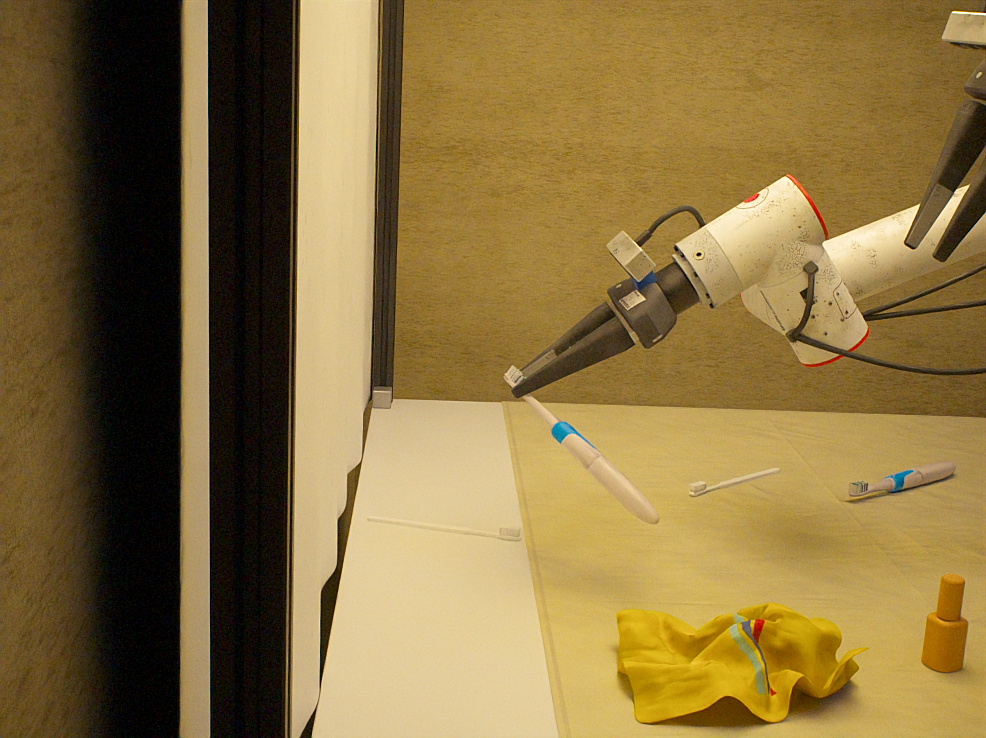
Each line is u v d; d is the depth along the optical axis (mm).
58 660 450
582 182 2462
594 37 2402
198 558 574
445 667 1199
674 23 2403
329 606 1900
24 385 401
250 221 500
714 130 2450
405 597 1345
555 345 1427
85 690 489
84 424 474
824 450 1912
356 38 1487
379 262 2006
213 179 489
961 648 1229
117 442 527
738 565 1467
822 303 1382
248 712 546
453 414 2013
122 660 550
